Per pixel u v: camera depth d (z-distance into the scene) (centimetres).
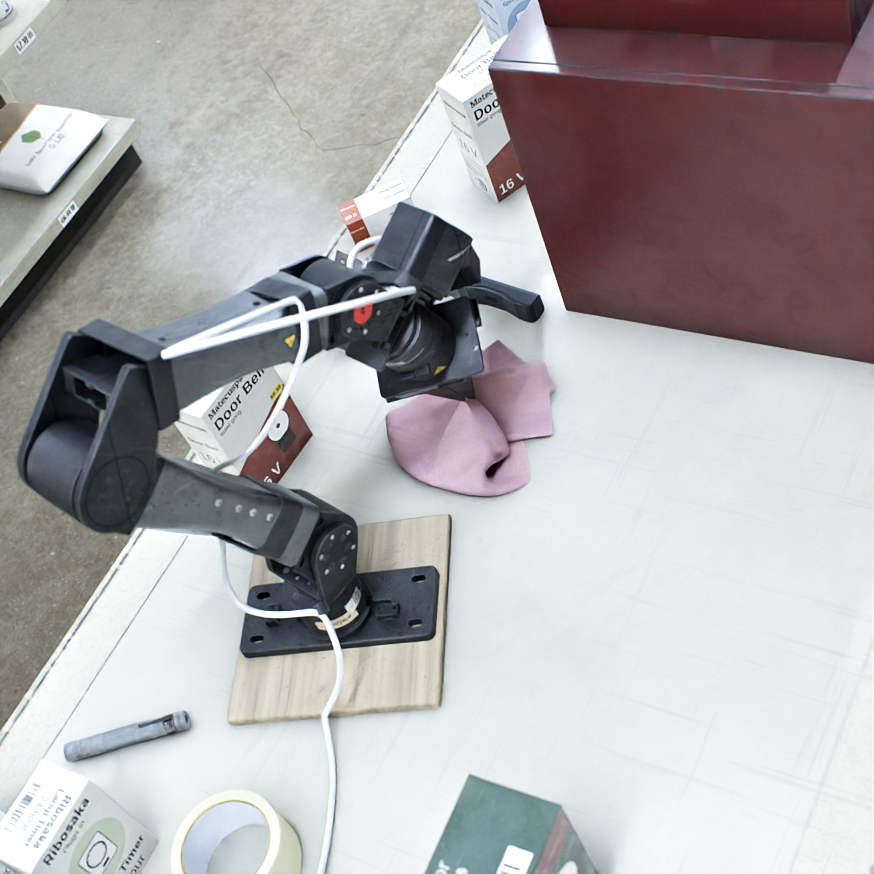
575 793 111.9
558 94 119.6
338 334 109.6
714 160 117.2
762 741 109.9
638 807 109.6
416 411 141.8
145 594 138.4
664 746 112.1
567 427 135.4
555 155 126.1
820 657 112.8
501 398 136.9
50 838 108.7
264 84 340.6
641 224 128.3
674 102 114.0
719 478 126.4
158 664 132.6
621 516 127.0
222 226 311.0
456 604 126.6
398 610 125.2
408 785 116.8
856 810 104.3
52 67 376.3
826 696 110.6
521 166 129.6
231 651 130.9
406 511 135.0
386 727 120.9
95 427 98.6
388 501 136.4
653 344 138.6
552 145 125.2
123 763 126.8
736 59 111.8
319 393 148.4
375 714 122.0
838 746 107.7
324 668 125.4
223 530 107.5
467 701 120.1
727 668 114.6
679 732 112.4
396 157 169.1
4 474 282.4
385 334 112.7
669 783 110.0
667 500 126.6
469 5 335.0
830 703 110.1
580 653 119.6
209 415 130.7
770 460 125.9
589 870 102.1
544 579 125.4
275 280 107.8
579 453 133.0
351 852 114.6
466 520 132.1
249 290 107.1
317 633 125.8
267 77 342.1
